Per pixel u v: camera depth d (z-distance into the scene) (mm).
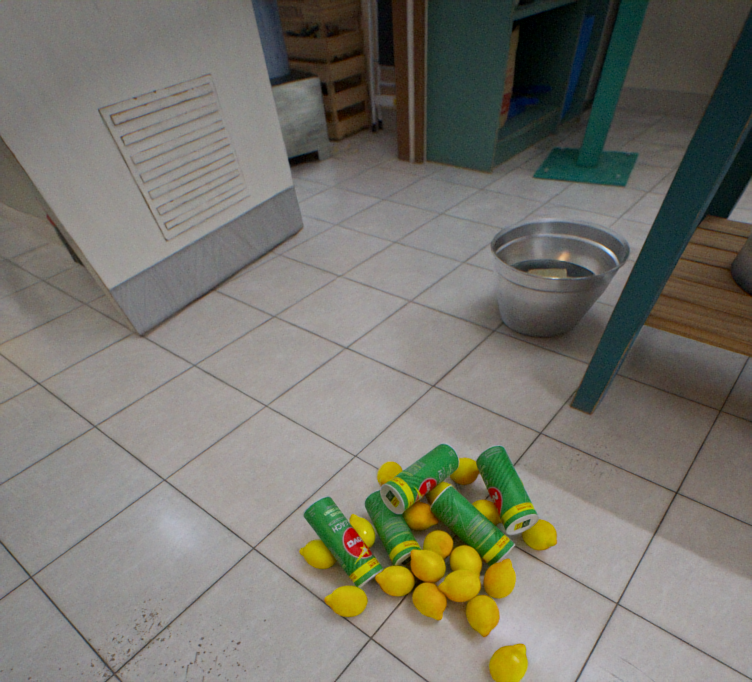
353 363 979
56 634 630
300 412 890
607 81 1386
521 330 993
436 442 821
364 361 981
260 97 1086
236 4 946
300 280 1217
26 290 1261
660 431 810
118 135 853
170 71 889
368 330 1054
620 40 1303
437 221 1404
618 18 1269
